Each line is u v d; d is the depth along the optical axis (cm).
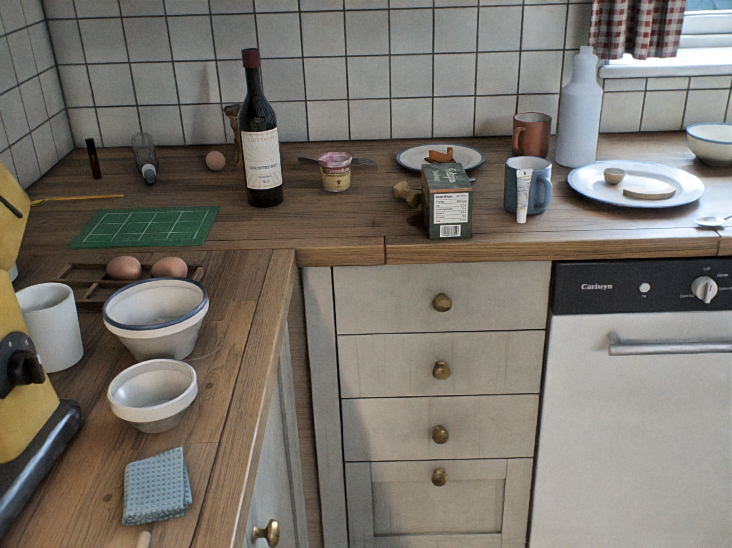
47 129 166.6
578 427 146.2
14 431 75.3
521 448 150.2
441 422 147.0
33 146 160.0
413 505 158.4
